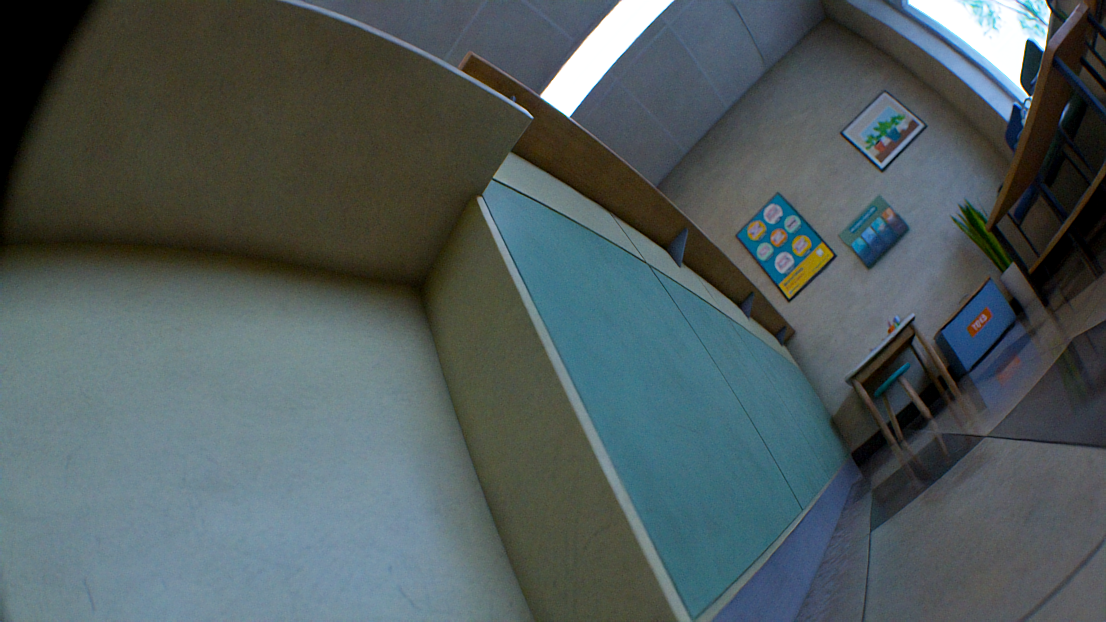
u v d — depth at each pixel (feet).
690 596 1.203
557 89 7.781
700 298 4.433
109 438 0.541
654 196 3.903
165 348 0.822
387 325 1.763
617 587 1.237
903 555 1.429
